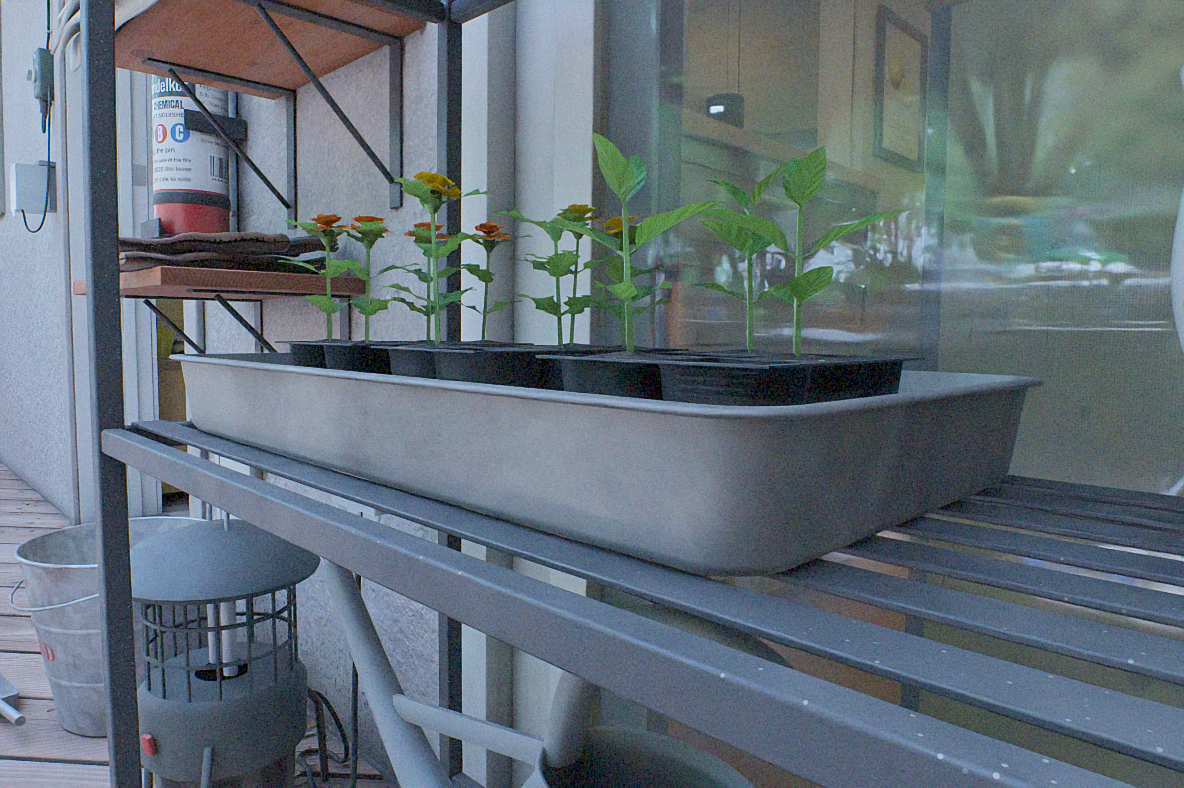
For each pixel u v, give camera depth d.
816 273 0.282
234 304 1.266
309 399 0.366
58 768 0.969
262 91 1.079
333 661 1.073
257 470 1.208
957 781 0.130
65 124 2.063
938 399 0.256
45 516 2.252
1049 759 0.129
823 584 0.214
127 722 0.549
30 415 2.634
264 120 1.153
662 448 0.214
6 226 2.824
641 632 0.185
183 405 2.436
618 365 0.279
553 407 0.243
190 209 1.153
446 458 0.291
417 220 0.873
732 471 0.203
